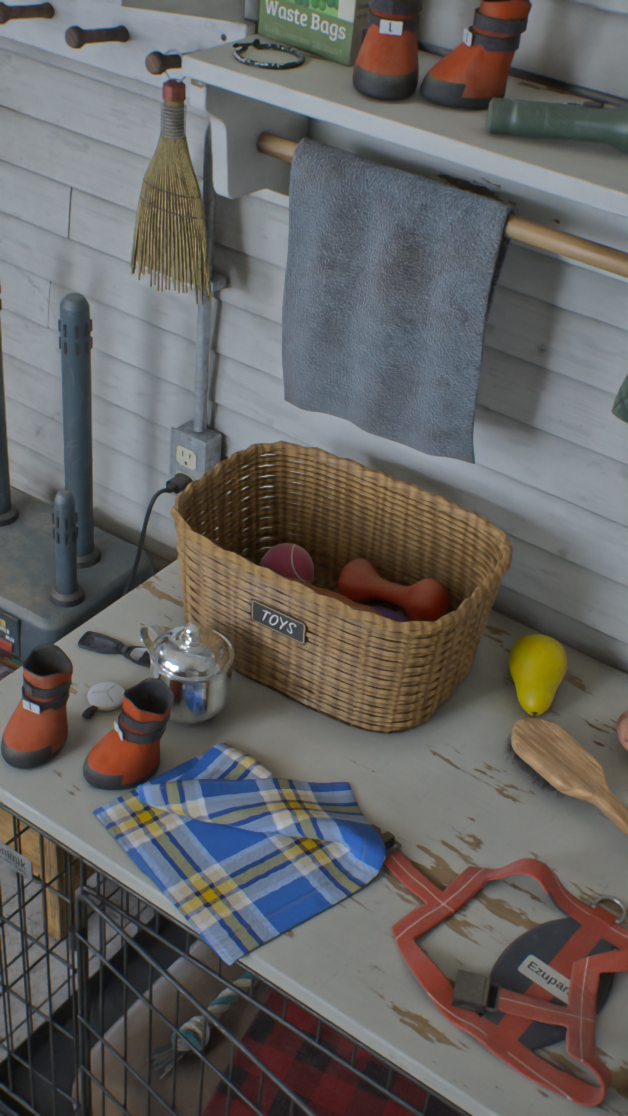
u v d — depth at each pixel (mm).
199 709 1426
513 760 1449
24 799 1350
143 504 1983
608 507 1513
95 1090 1726
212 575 1468
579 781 1395
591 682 1574
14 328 1981
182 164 1547
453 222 1319
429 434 1452
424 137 1188
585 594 1589
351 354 1475
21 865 1397
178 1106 1719
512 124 1180
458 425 1433
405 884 1302
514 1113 1119
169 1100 1722
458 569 1570
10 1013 1762
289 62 1295
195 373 1800
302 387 1525
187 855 1307
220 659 1418
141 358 1846
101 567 1879
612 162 1163
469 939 1259
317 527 1660
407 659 1394
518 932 1271
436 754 1454
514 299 1469
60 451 2044
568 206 1352
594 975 1221
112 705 1459
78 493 1810
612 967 1216
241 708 1485
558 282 1424
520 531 1600
